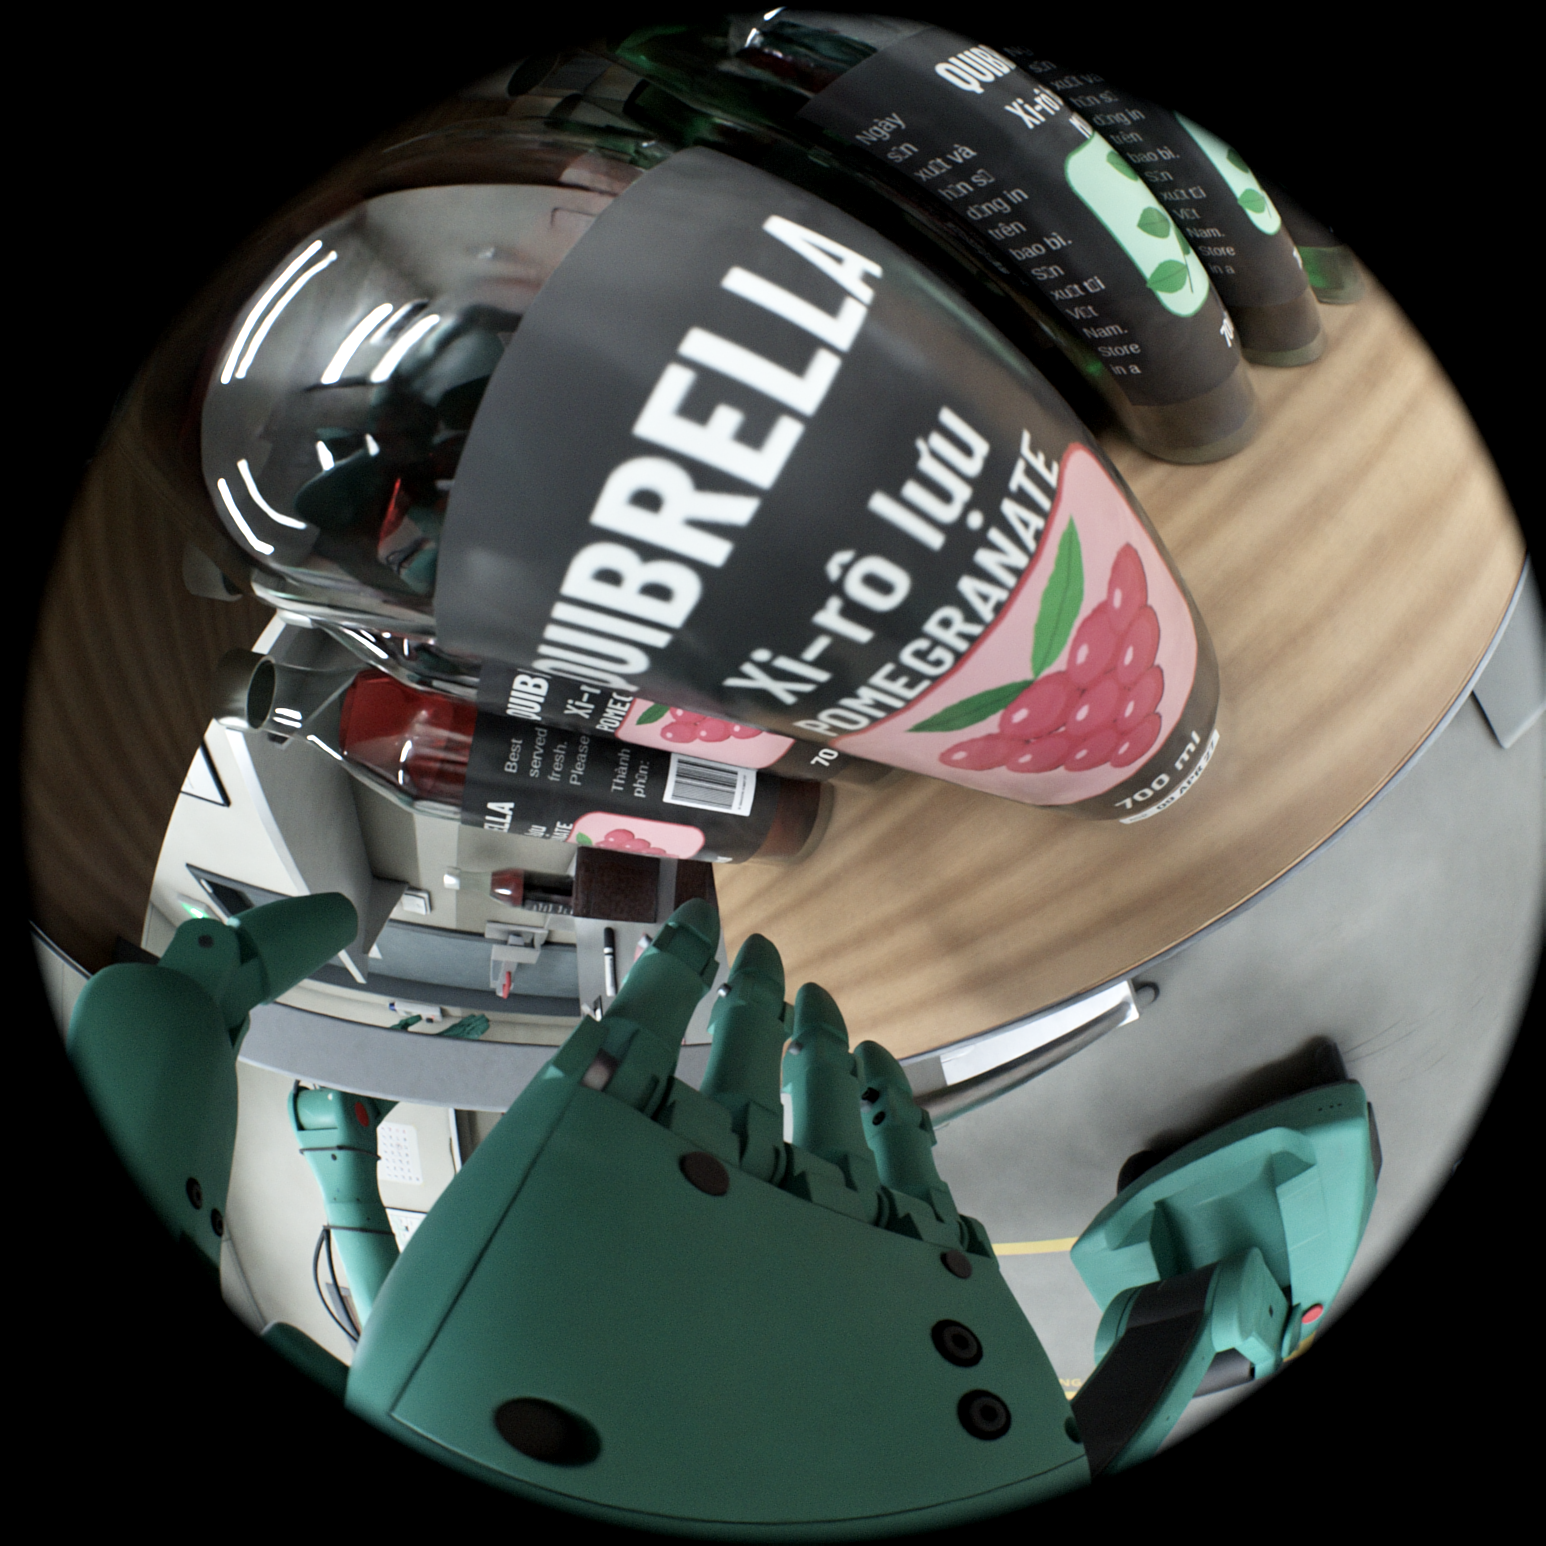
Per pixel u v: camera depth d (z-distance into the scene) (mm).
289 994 1338
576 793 188
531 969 1603
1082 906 142
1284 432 78
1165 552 63
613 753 194
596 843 212
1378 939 398
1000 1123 1019
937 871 196
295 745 344
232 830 564
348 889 608
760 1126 62
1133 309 65
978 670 51
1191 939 111
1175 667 67
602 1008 866
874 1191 59
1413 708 52
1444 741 298
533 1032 2064
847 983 224
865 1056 116
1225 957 701
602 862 664
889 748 67
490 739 166
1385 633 59
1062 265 62
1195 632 71
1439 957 240
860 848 236
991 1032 162
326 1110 274
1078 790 85
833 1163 67
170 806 121
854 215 91
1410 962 309
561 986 1827
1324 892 538
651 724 159
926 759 71
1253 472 94
